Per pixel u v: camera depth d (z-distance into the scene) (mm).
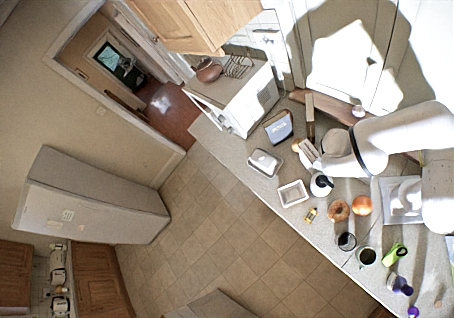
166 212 2058
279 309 1046
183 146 2571
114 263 2096
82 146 1417
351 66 479
